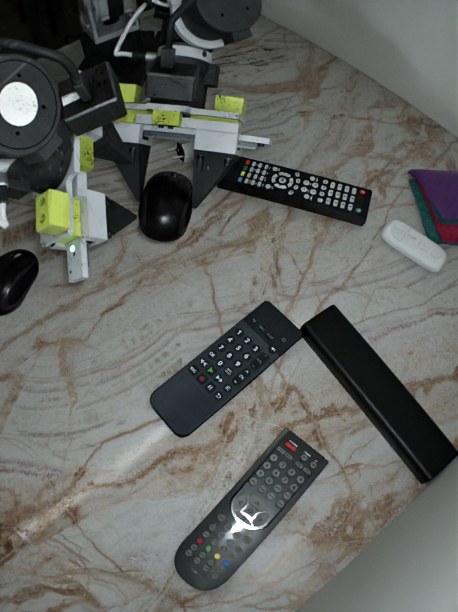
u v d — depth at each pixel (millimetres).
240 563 395
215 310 535
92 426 471
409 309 534
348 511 430
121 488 442
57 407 480
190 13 366
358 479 445
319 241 579
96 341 517
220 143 447
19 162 322
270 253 570
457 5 525
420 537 304
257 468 436
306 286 549
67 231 354
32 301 541
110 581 398
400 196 615
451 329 522
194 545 400
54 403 482
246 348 490
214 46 406
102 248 576
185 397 465
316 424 473
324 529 423
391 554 323
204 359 484
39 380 494
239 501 418
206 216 597
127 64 702
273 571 404
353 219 580
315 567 405
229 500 423
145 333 521
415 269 560
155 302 540
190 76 367
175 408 460
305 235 583
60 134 329
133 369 501
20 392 488
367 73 743
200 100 450
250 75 742
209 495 440
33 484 441
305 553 412
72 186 372
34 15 1803
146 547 415
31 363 504
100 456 457
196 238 581
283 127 678
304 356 508
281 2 783
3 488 437
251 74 743
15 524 420
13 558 404
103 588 394
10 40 248
